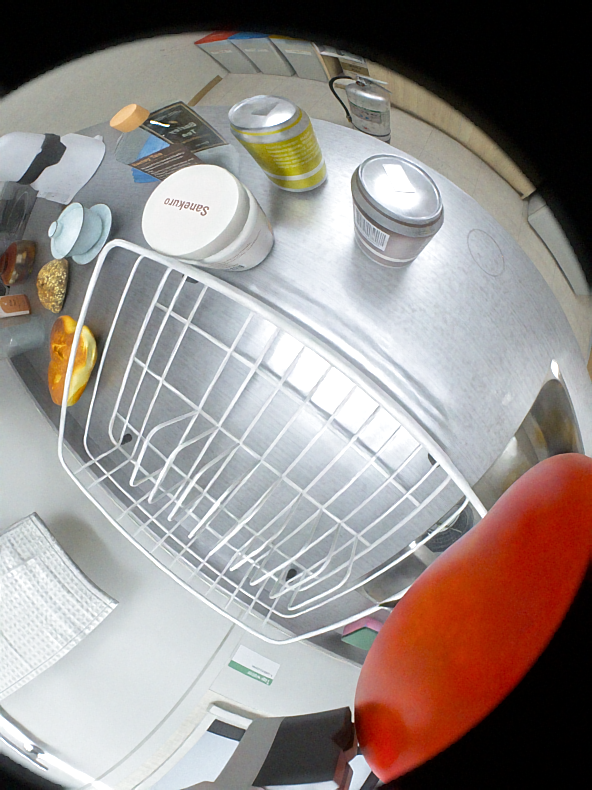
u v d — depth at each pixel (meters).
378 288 0.197
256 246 0.196
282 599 0.385
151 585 0.331
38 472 0.368
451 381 0.187
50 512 0.332
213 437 0.311
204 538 0.413
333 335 0.235
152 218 0.167
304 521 0.317
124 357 0.367
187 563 0.378
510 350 0.133
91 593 0.235
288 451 0.298
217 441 0.338
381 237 0.120
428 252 0.154
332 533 0.303
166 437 0.376
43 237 0.385
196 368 0.318
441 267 0.152
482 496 0.320
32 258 0.409
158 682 0.211
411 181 0.068
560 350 0.075
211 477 0.362
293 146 0.105
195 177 0.138
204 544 0.418
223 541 0.253
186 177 0.141
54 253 0.282
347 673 0.288
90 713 0.129
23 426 0.411
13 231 0.443
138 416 0.390
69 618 0.195
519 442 0.250
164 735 0.137
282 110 0.074
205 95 0.583
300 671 0.283
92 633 0.231
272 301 0.251
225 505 0.367
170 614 0.306
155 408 0.369
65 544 0.310
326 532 0.283
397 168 0.068
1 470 0.325
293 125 0.083
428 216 0.076
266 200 0.208
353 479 0.247
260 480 0.327
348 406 0.250
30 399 0.466
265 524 0.346
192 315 0.272
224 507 0.344
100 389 0.414
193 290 0.285
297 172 0.144
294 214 0.203
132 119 0.086
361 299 0.209
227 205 0.140
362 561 0.293
